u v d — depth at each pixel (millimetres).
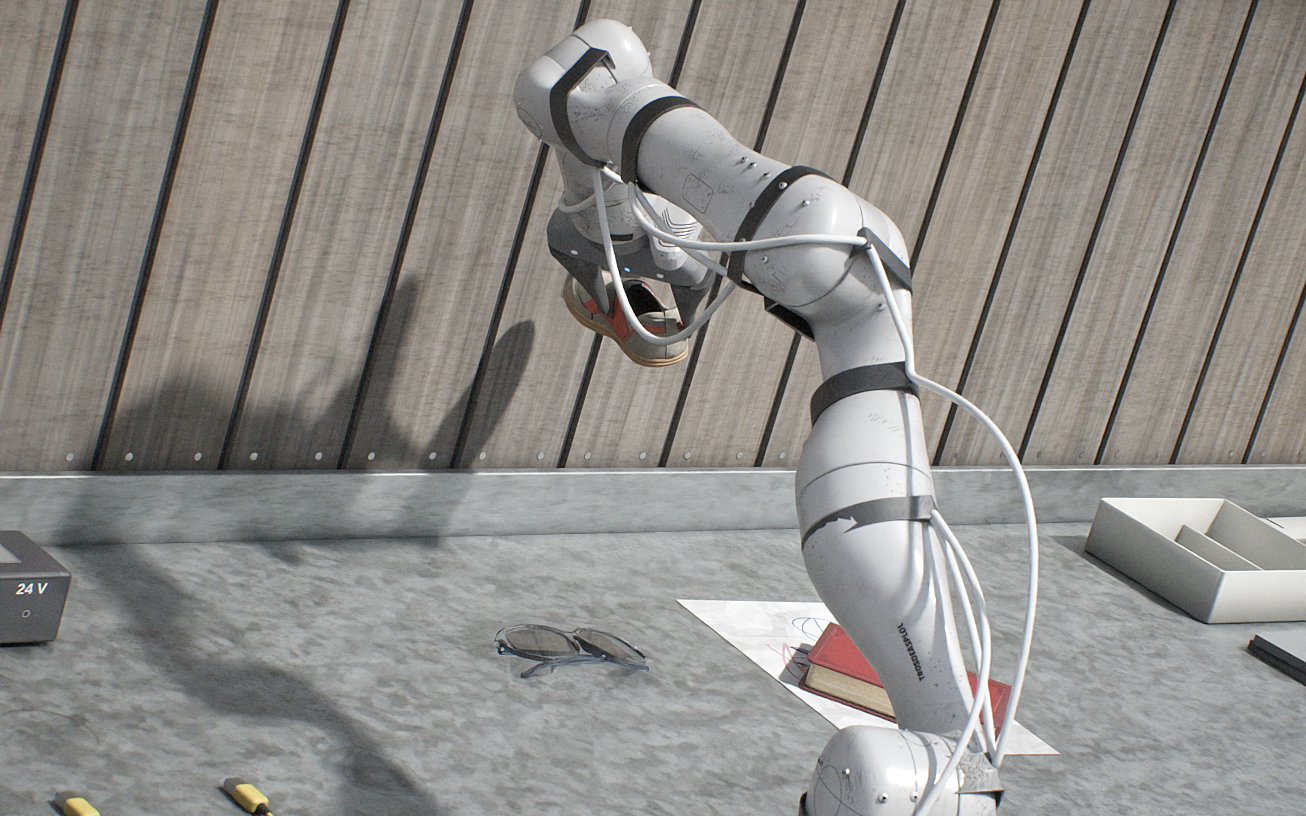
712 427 3288
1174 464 3782
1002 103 3361
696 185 2469
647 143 2530
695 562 3220
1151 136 3526
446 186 2952
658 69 3053
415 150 2914
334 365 2955
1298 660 3393
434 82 2897
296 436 2960
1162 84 3503
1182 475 3772
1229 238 3679
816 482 2306
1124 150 3511
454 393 3057
